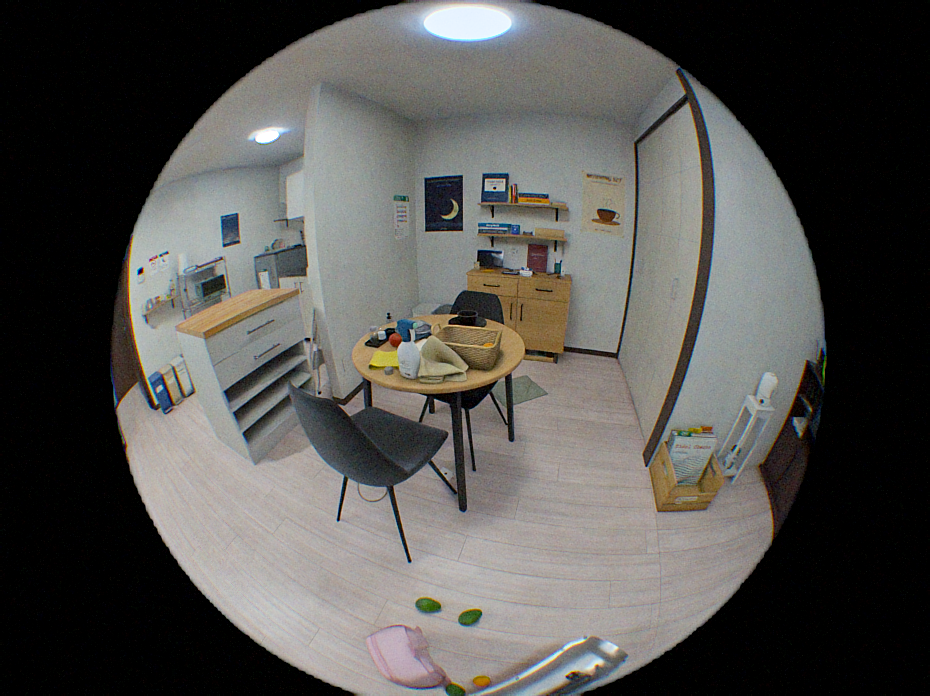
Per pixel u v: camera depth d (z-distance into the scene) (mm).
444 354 1111
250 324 1337
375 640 475
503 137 2194
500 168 2347
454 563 1046
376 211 2118
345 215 1776
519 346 1328
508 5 394
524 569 1006
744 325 975
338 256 1809
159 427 1472
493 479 1508
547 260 2617
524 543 1132
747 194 697
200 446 1456
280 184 2983
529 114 2015
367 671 488
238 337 1261
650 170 1634
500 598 882
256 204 2730
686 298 1255
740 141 539
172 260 1722
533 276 2413
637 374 2060
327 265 1721
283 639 493
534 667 441
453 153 2383
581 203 2287
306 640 552
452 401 1106
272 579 797
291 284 2873
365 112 1590
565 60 952
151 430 1387
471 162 2386
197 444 1464
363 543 1104
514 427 1908
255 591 690
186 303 2063
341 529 1157
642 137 1607
